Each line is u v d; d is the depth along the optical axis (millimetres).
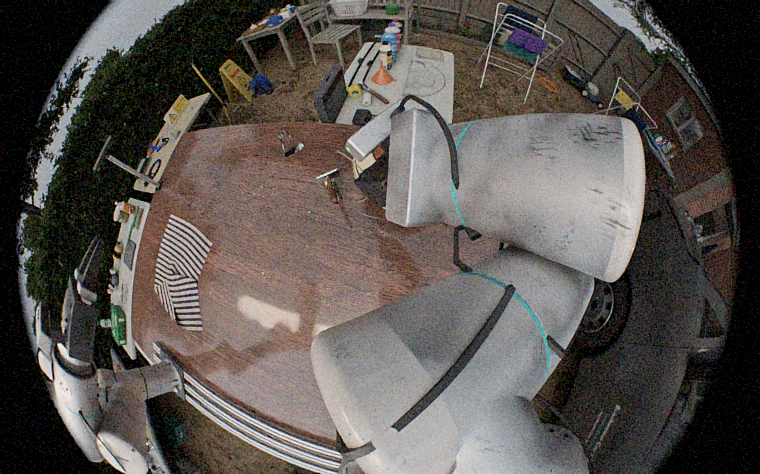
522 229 101
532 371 63
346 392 54
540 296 84
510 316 76
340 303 556
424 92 862
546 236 88
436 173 147
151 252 622
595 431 412
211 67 1433
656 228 461
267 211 620
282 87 1918
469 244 573
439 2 1742
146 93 792
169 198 671
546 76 1923
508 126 97
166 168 718
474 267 120
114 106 471
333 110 804
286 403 495
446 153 137
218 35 1155
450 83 890
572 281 95
